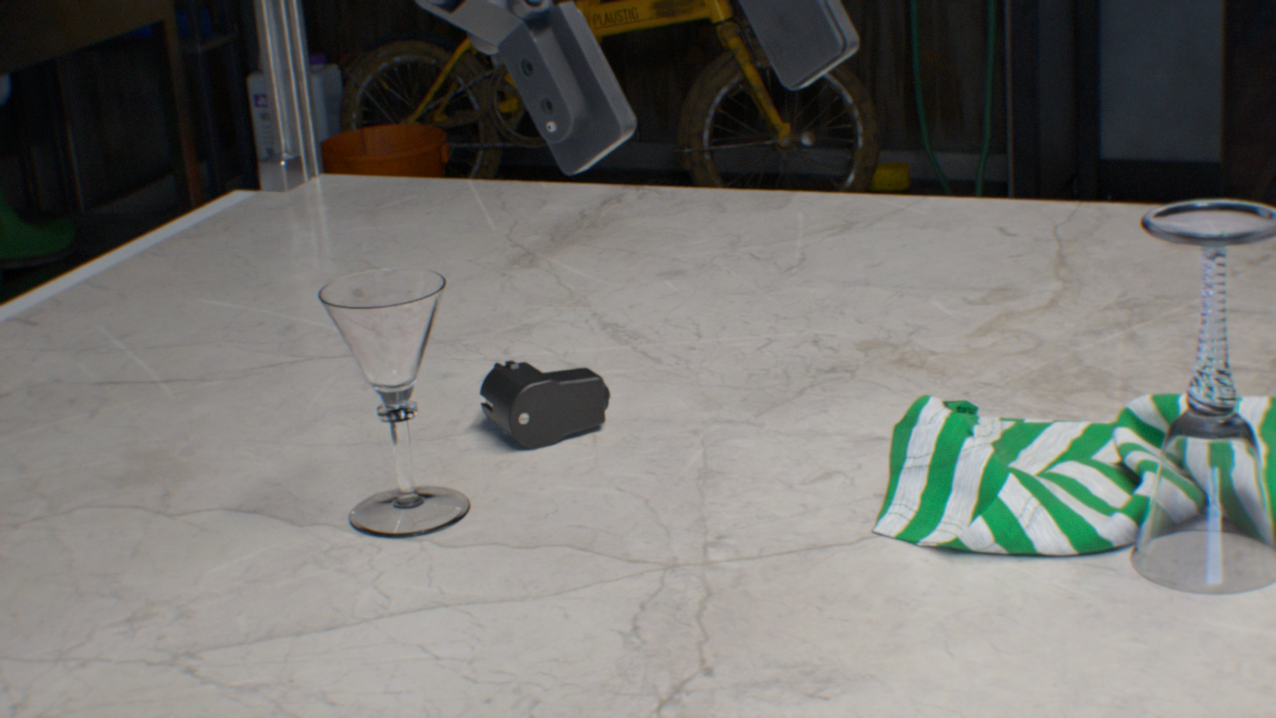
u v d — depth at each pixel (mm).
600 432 1261
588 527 1133
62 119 4510
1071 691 931
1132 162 4378
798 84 654
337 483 1216
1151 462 1077
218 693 988
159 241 1737
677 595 1049
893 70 4499
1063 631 984
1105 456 1165
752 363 1353
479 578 1084
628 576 1073
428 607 1057
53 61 4467
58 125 4257
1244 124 4897
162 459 1272
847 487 1158
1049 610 1005
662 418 1275
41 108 4480
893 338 1378
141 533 1170
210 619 1062
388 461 1242
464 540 1129
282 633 1042
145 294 1591
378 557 1117
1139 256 1500
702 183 4141
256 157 5096
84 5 3627
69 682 1009
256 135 4962
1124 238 1542
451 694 970
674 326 1432
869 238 1589
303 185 1862
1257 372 1274
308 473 1234
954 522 1089
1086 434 1179
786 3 644
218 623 1057
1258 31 5820
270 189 1848
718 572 1070
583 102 583
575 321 1457
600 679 973
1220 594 1007
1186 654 955
